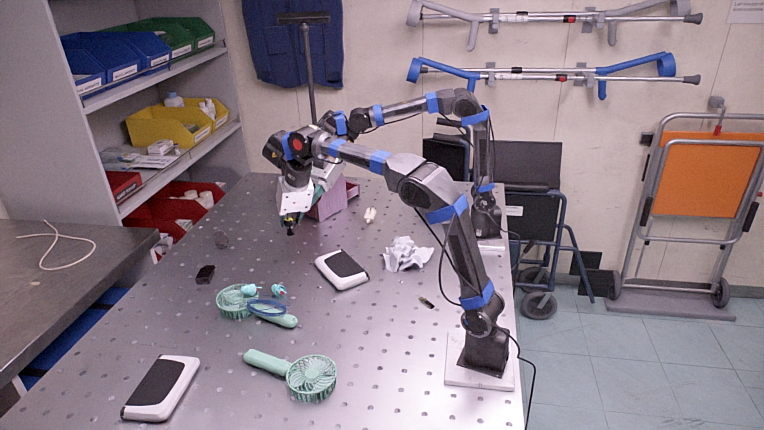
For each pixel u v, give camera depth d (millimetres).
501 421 910
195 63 2019
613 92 2133
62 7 1849
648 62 1985
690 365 2131
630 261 2516
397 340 1102
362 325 1148
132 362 1066
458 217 867
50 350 1371
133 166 1920
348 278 1269
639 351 2208
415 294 1243
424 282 1286
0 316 1187
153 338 1130
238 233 1531
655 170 2130
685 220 2361
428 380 999
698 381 2052
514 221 2170
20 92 1439
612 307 2431
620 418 1906
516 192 2097
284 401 964
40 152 1533
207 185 2422
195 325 1165
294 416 933
